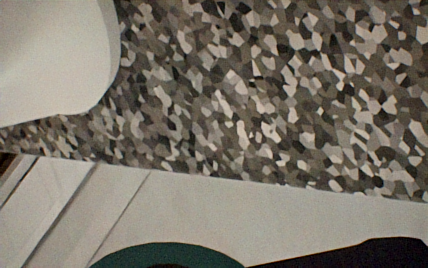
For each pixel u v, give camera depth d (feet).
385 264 0.292
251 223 3.939
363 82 1.467
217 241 3.795
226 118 1.643
